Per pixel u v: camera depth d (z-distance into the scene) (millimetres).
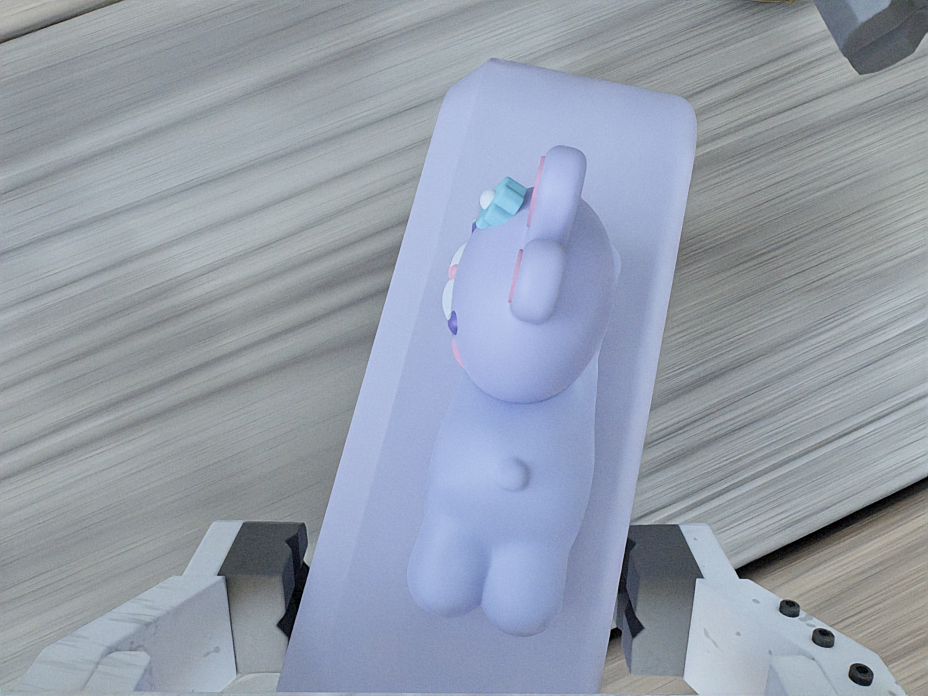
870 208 209
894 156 214
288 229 207
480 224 94
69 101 217
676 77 220
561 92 131
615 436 113
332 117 216
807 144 214
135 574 183
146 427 192
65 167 212
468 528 96
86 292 202
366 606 107
